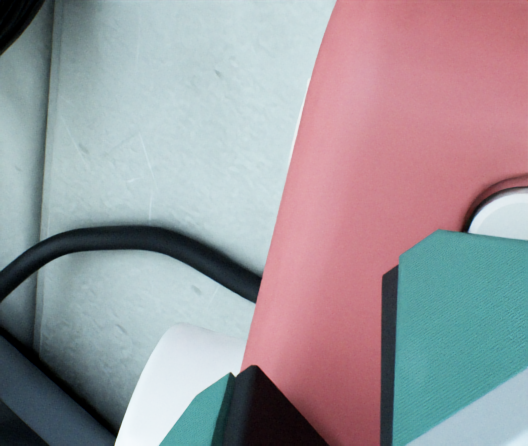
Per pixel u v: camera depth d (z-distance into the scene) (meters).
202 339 0.148
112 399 0.376
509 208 0.096
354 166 0.096
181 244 0.319
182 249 0.318
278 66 0.282
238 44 0.288
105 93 0.327
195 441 0.091
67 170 0.350
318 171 0.098
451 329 0.077
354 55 0.095
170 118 0.313
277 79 0.283
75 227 0.358
